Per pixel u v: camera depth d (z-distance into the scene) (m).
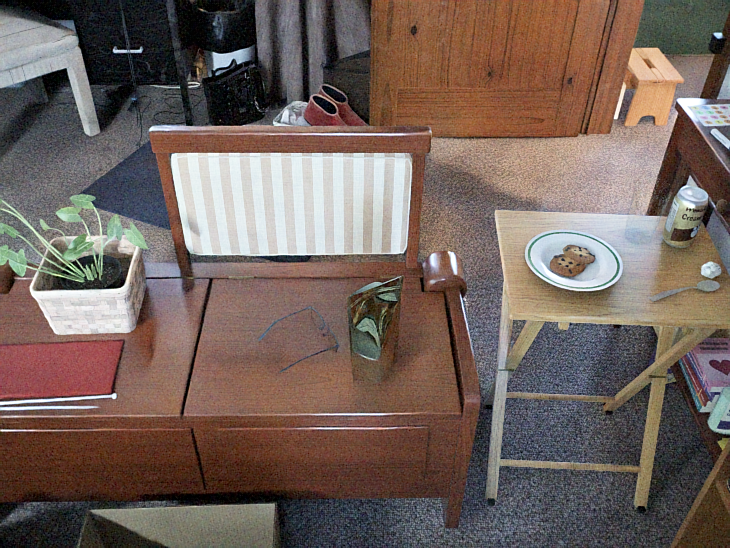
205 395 1.471
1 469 1.572
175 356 1.551
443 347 1.582
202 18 3.119
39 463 1.560
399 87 3.007
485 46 2.893
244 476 1.607
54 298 1.515
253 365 1.534
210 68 3.300
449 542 1.724
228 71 3.165
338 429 1.505
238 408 1.446
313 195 1.630
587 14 2.816
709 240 1.558
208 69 3.324
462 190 2.862
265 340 1.591
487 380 2.112
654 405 1.720
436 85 3.004
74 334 1.597
